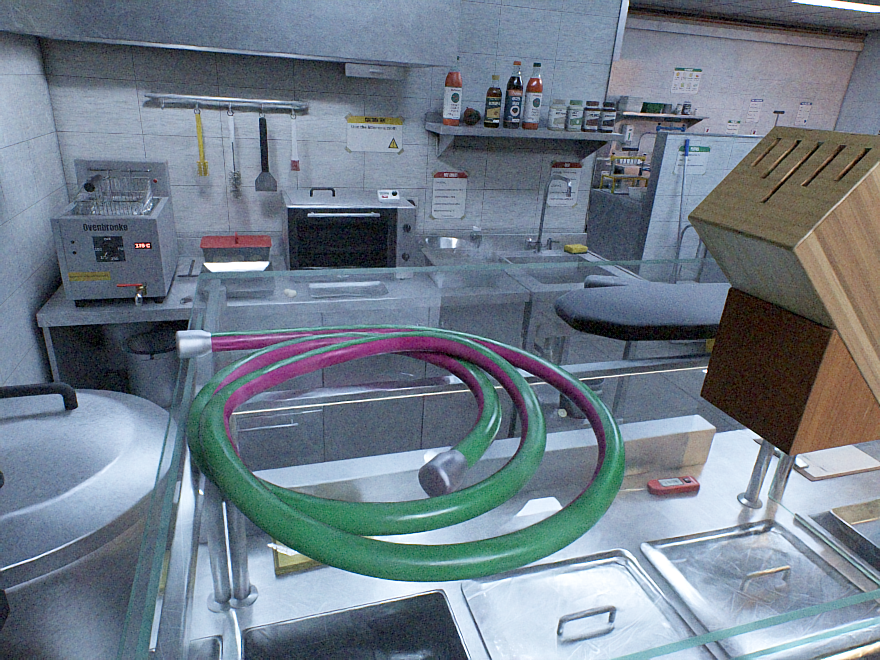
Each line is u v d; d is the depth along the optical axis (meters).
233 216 2.551
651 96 7.448
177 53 2.259
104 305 1.957
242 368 0.466
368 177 2.660
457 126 2.493
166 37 1.712
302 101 2.451
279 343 0.507
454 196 2.814
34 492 0.638
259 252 2.605
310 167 2.568
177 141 2.375
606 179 7.069
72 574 0.621
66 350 2.058
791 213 0.358
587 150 2.865
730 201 0.399
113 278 1.916
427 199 2.784
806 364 0.402
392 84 2.536
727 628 0.283
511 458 0.376
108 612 0.669
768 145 0.406
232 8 1.733
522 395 0.439
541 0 2.587
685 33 7.212
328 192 2.421
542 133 2.565
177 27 1.711
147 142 2.345
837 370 0.400
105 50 2.188
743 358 0.452
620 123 7.465
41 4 1.600
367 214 2.185
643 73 7.294
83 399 0.820
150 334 2.340
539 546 0.305
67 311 1.891
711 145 4.312
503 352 0.530
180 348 0.493
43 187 2.058
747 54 7.624
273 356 0.495
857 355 0.401
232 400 0.400
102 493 0.658
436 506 0.324
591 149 2.832
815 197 0.353
